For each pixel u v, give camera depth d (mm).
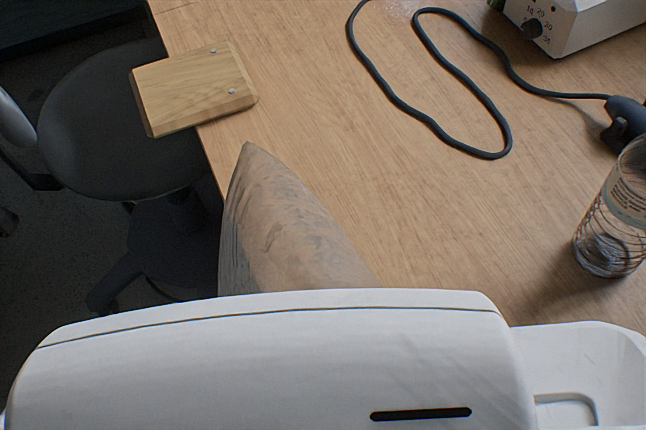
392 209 560
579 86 624
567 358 176
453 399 67
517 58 654
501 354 68
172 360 71
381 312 73
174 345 72
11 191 1640
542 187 559
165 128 626
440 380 67
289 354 69
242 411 68
